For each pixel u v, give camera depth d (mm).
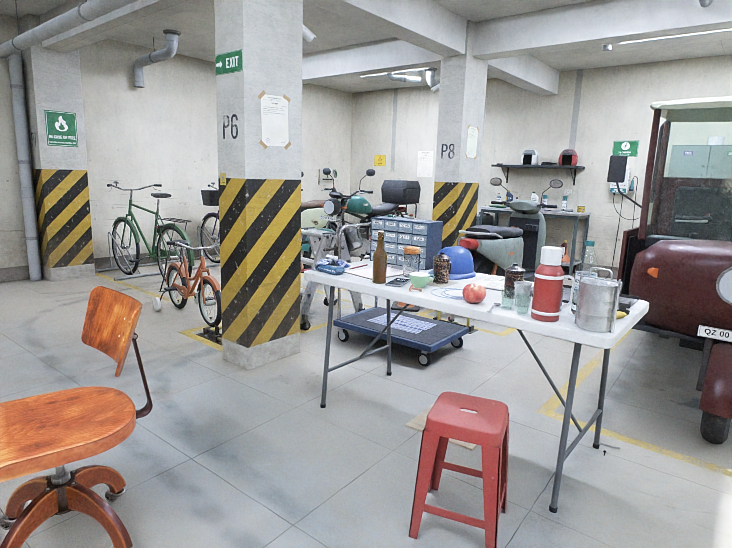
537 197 6791
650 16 3686
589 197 6473
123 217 5548
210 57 6370
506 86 6996
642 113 5957
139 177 6077
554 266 1740
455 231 4886
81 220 5365
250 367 3090
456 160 4768
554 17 4125
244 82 2748
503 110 7070
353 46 5532
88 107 5511
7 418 1498
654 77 5828
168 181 6378
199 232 6842
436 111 7771
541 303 1762
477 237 4603
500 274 4791
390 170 8495
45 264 5280
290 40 2952
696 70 5557
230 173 2935
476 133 4921
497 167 7240
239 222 2940
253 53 2765
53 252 5197
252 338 3068
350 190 9143
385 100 8373
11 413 1528
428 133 7916
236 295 3057
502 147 7151
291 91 3017
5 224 5066
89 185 5642
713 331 2383
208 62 6564
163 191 6346
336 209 5521
